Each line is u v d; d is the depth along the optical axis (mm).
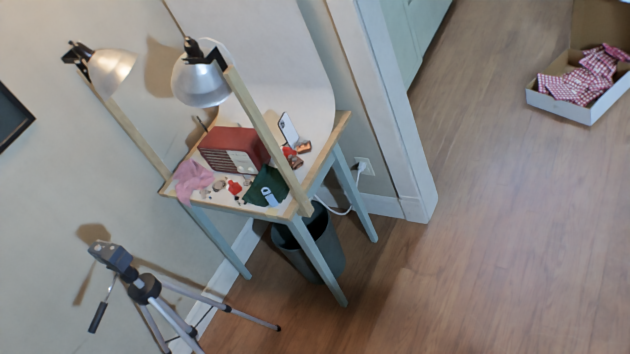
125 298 2191
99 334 2107
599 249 2175
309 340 2354
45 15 1781
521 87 2947
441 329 2179
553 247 2249
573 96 2646
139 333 2274
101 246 1615
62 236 1926
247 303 2607
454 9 3674
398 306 2315
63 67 1853
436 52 3422
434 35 3533
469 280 2281
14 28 1704
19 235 1796
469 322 2158
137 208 2187
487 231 2411
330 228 2344
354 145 2368
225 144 2021
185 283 2465
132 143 2129
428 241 2484
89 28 1917
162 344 2003
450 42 3441
